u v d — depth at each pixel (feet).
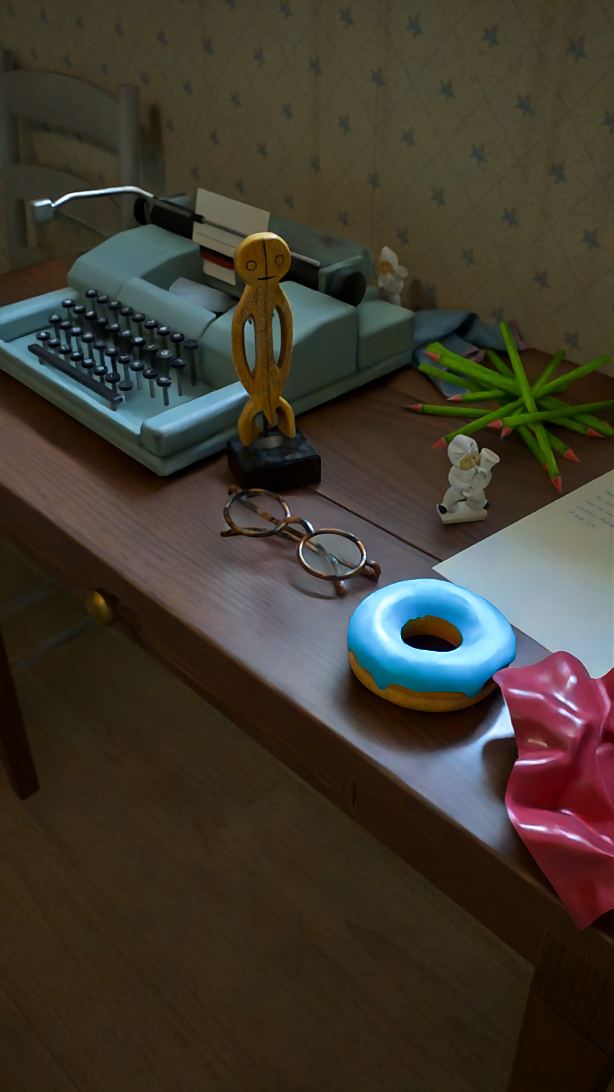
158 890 4.110
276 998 3.723
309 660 1.835
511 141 2.784
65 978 3.793
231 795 4.520
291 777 4.605
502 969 3.816
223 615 1.944
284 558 2.098
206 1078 3.483
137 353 2.769
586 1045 1.749
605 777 1.565
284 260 2.064
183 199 3.180
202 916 4.009
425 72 2.891
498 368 2.832
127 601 2.093
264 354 2.181
